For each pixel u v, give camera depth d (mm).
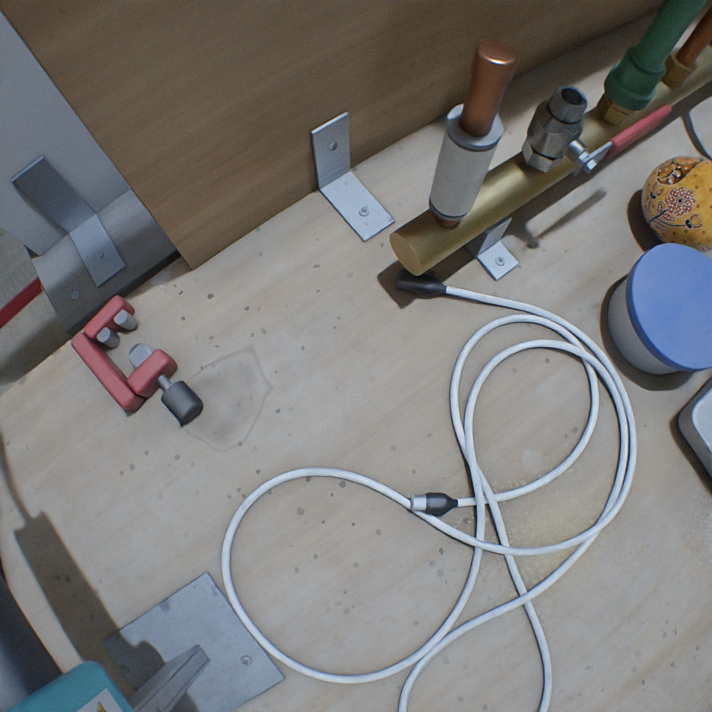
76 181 344
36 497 318
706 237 300
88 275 376
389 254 351
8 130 266
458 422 318
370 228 353
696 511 305
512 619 294
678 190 297
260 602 301
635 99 267
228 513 314
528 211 358
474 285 345
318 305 344
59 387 335
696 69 292
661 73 249
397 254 309
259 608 300
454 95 359
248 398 331
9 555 308
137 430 327
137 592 303
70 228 378
